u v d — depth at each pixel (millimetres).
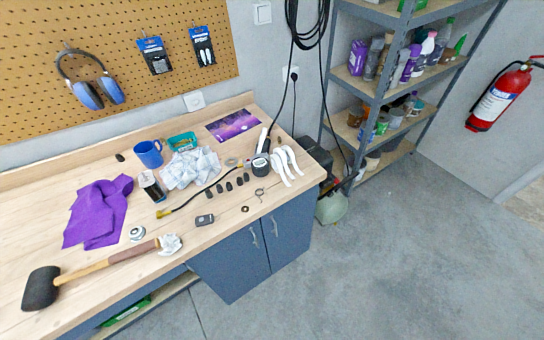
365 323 1375
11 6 658
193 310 1421
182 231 785
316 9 1183
